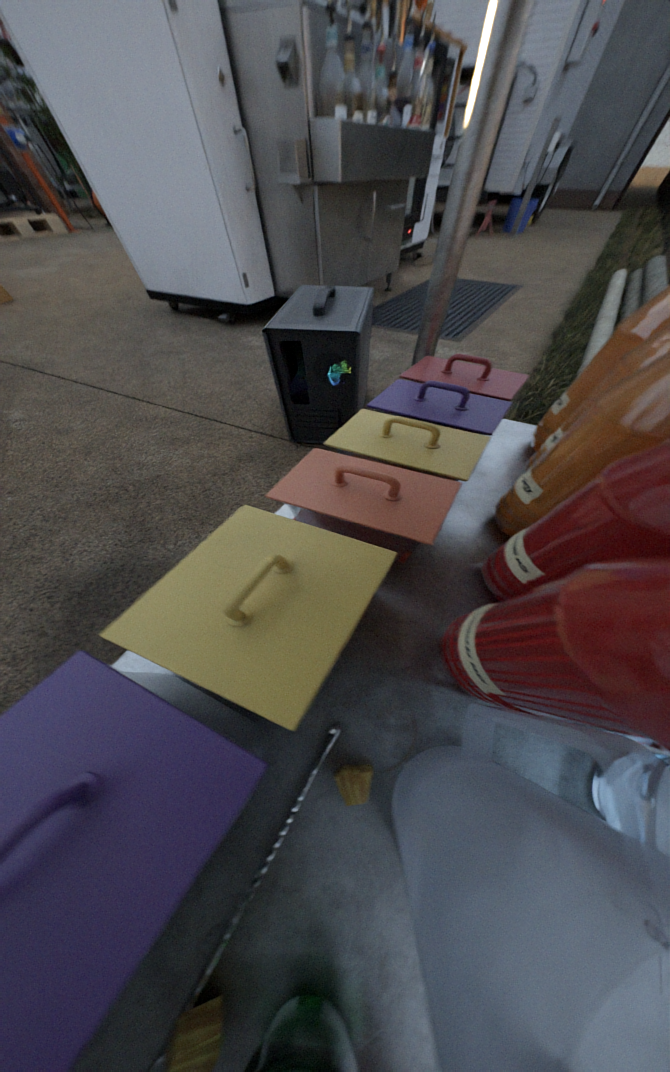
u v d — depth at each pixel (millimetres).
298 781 234
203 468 748
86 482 714
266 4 723
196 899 196
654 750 247
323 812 223
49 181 3539
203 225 1055
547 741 250
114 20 731
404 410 394
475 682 209
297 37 746
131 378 1048
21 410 914
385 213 1328
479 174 327
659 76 3487
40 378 1045
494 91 279
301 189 992
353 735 252
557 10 2044
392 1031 167
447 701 269
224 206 983
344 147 893
